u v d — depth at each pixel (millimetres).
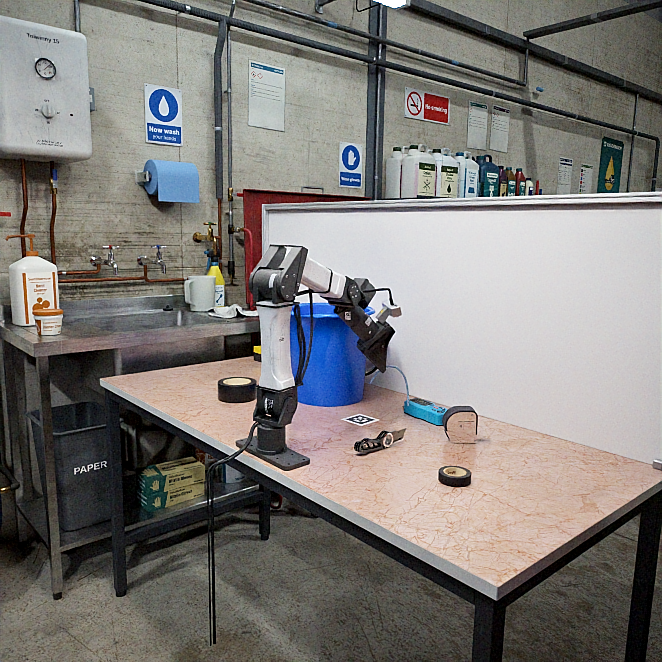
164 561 2314
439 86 3740
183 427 1551
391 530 1011
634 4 3588
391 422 1580
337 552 2403
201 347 2331
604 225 1349
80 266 2475
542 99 4502
